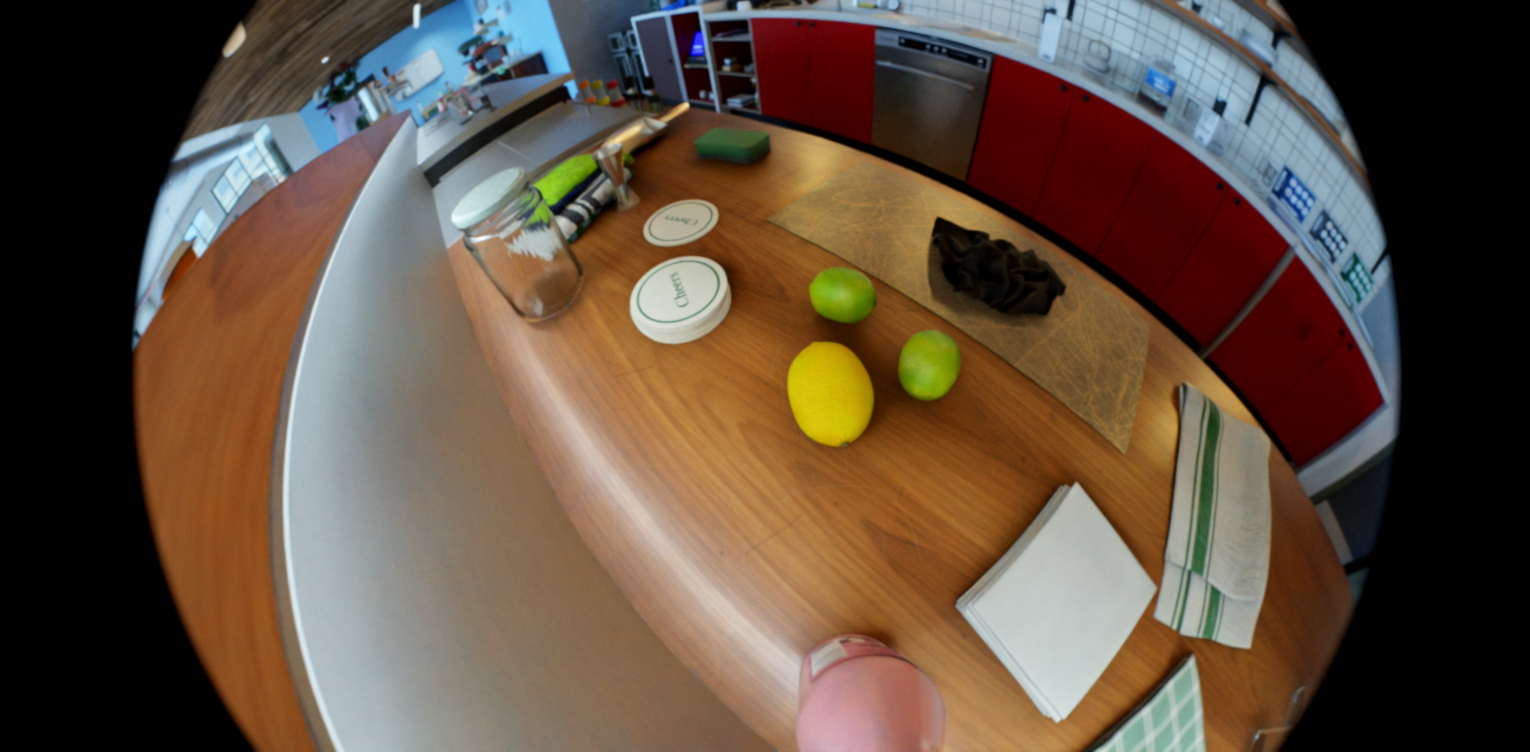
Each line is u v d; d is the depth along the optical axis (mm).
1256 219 499
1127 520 207
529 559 159
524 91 865
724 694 190
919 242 383
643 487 272
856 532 242
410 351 179
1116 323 305
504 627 99
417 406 152
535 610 127
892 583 220
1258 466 162
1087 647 151
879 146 1825
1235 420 207
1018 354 299
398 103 3117
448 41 3071
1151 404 254
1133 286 1258
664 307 338
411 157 633
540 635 114
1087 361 287
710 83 2599
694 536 250
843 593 221
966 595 203
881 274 361
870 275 363
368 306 145
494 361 356
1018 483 243
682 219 439
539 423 309
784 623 214
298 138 1854
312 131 2031
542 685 89
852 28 1354
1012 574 191
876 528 242
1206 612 134
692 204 455
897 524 241
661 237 423
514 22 2457
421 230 389
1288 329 502
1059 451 249
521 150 707
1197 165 636
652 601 227
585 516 262
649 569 239
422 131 1272
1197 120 704
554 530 218
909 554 229
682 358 330
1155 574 176
